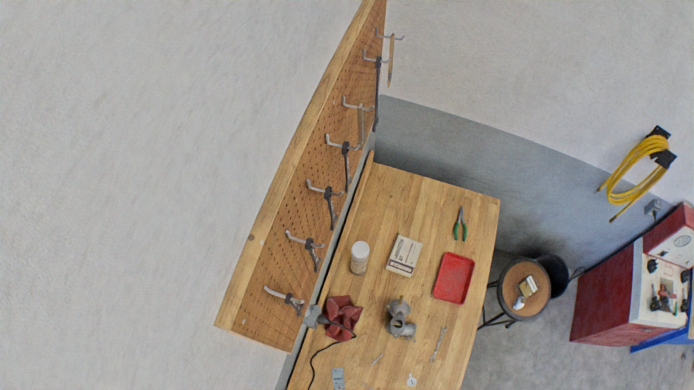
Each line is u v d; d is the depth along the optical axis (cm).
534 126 139.1
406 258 152.6
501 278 178.1
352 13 73.6
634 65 88.4
